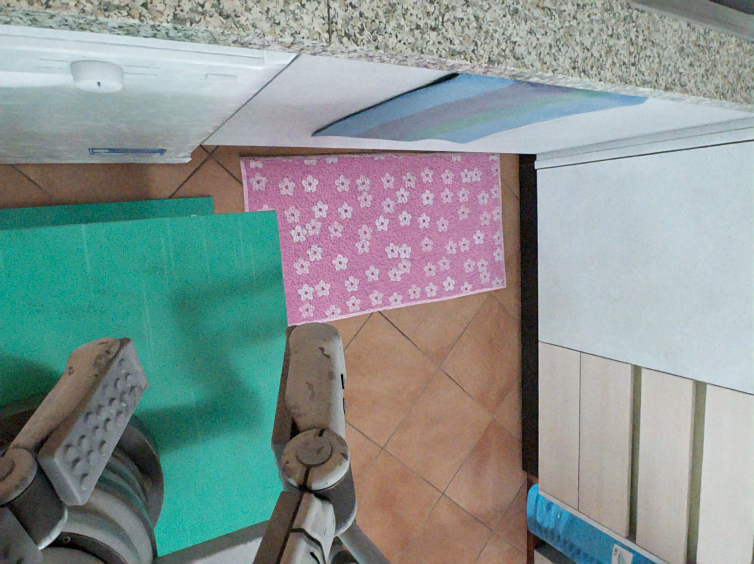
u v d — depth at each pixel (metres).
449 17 0.502
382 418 1.530
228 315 0.595
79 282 0.518
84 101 0.579
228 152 1.246
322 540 0.079
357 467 1.503
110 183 1.128
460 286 1.622
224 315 0.593
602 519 1.449
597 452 1.444
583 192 1.399
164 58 0.444
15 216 1.036
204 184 1.226
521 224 1.718
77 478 0.097
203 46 0.457
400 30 0.477
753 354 1.055
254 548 0.431
